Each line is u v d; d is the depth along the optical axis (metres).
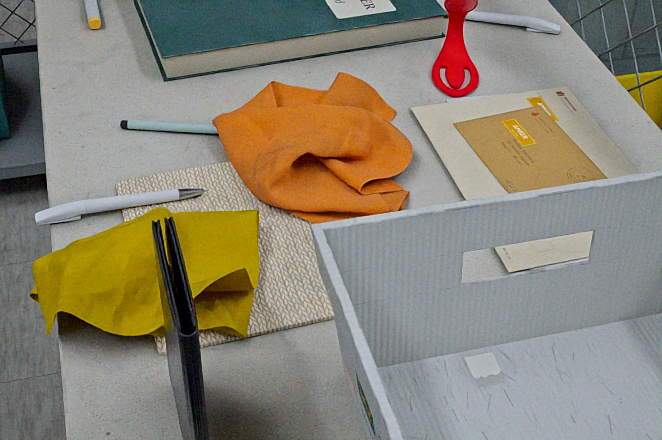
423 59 0.997
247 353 0.694
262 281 0.744
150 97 0.934
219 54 0.957
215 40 0.962
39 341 1.782
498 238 0.648
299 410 0.657
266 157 0.814
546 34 1.042
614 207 0.661
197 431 0.554
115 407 0.655
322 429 0.646
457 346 0.692
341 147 0.832
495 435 0.642
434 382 0.674
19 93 2.174
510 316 0.690
